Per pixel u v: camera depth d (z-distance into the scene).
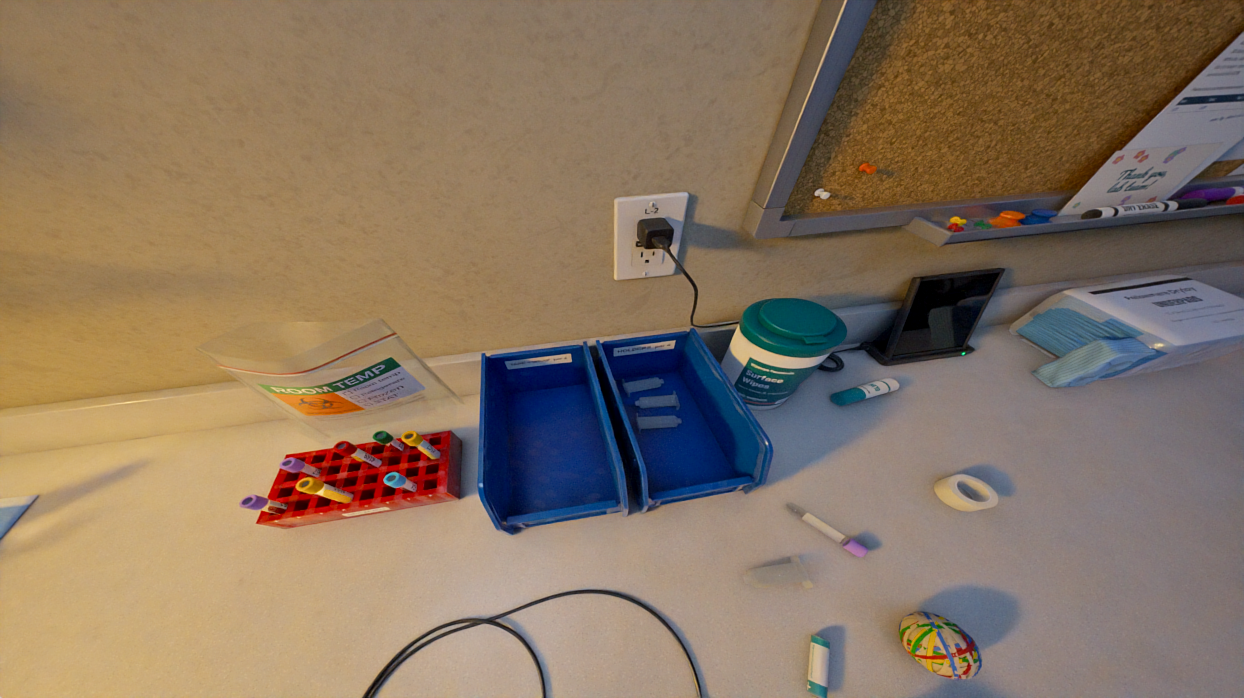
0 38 0.197
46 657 0.336
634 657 0.329
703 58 0.257
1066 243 0.512
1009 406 0.524
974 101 0.304
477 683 0.318
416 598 0.365
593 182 0.321
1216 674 0.314
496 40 0.231
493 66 0.242
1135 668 0.317
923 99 0.296
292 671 0.326
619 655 0.330
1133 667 0.318
